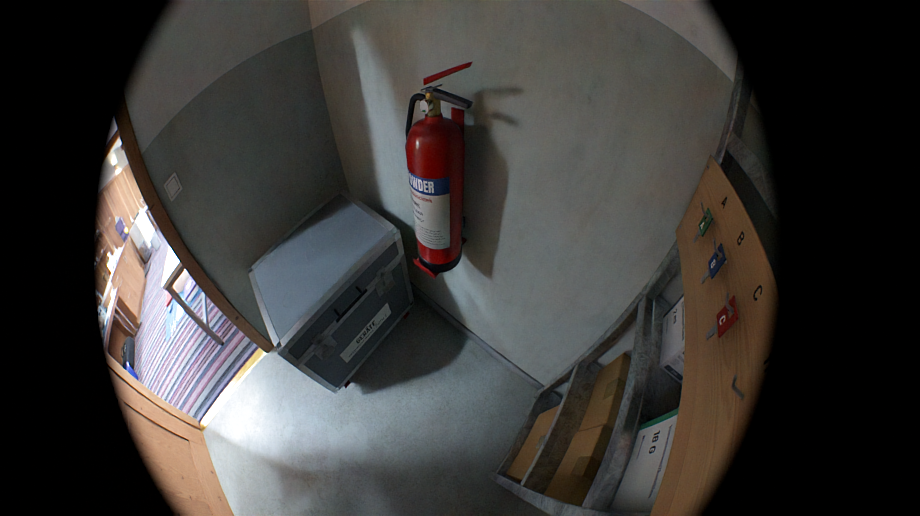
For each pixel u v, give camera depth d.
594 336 0.583
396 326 1.272
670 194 0.259
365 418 0.963
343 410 0.980
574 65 0.288
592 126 0.329
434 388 1.058
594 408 0.469
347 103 0.815
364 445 0.879
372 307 0.919
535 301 0.704
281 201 0.949
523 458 0.647
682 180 0.226
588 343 0.616
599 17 0.199
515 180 0.526
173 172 0.396
